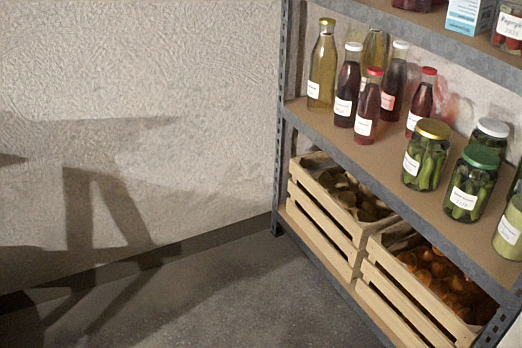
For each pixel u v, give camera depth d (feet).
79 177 3.719
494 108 3.522
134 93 3.577
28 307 4.146
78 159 3.625
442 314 2.959
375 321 3.702
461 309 3.176
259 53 3.979
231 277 4.683
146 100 3.668
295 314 4.274
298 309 4.328
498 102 3.465
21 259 3.824
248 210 5.019
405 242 3.967
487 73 2.081
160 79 3.630
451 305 3.398
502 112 3.453
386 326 3.651
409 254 3.625
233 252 5.007
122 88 3.498
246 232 5.203
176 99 3.810
